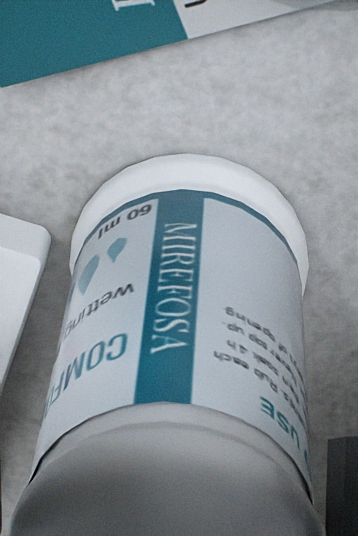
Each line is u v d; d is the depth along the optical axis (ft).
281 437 0.509
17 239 0.663
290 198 0.672
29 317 0.713
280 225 0.651
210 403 0.499
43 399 0.740
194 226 0.604
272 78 0.640
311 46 0.631
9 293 0.667
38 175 0.671
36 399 0.740
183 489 0.463
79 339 0.558
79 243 0.664
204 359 0.520
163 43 0.620
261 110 0.648
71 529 0.470
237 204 0.630
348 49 0.631
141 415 0.493
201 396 0.501
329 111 0.647
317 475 0.759
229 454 0.472
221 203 0.626
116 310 0.557
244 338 0.543
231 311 0.554
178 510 0.463
